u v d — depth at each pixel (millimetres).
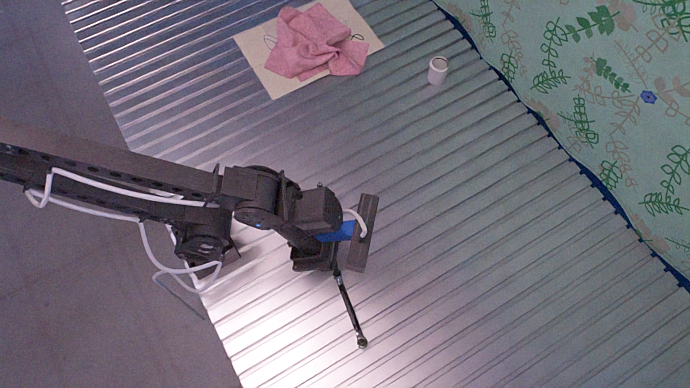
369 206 826
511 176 1090
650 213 970
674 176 886
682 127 832
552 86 1056
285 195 764
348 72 1187
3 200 1917
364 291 974
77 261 1818
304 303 965
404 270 992
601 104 948
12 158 702
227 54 1223
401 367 917
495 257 1002
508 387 902
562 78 1021
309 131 1123
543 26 993
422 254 1005
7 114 2078
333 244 885
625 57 852
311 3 1279
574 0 887
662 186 921
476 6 1160
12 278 1792
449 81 1179
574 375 910
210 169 1084
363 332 942
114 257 1824
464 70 1192
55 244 1844
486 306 962
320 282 982
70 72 2167
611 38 865
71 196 755
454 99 1158
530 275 987
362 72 1198
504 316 954
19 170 702
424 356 936
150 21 1256
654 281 983
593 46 910
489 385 904
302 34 1218
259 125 1130
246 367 917
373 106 1150
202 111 1145
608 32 866
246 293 973
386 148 1105
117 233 1862
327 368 920
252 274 988
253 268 993
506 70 1168
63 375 1656
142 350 1690
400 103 1154
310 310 961
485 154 1113
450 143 1110
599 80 928
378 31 1242
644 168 947
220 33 1239
